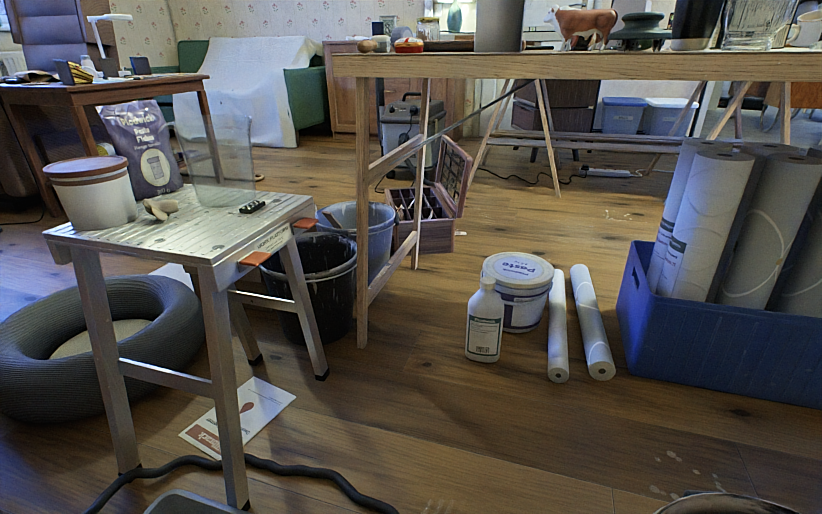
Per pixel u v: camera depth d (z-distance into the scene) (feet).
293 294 2.982
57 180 2.034
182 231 2.148
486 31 2.654
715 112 16.856
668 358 3.334
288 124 11.392
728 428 3.032
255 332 4.112
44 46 8.185
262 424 3.094
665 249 3.578
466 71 2.528
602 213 6.913
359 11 12.252
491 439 2.968
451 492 2.618
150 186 2.597
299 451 2.895
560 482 2.671
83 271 2.245
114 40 8.099
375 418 3.146
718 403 3.244
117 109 2.405
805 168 2.685
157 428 3.083
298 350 3.861
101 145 6.860
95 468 2.793
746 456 2.826
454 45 3.107
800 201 2.774
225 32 13.760
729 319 3.062
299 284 2.930
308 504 2.559
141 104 2.515
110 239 2.058
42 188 6.763
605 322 4.203
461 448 2.904
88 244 2.084
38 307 3.647
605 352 3.491
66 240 2.123
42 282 5.040
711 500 1.691
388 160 3.568
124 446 2.617
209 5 13.531
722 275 3.499
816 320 2.888
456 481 2.684
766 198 2.870
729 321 3.068
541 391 3.374
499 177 8.847
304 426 3.086
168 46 14.178
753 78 2.138
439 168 6.607
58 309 3.745
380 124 8.464
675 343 3.258
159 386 3.352
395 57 2.616
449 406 3.243
